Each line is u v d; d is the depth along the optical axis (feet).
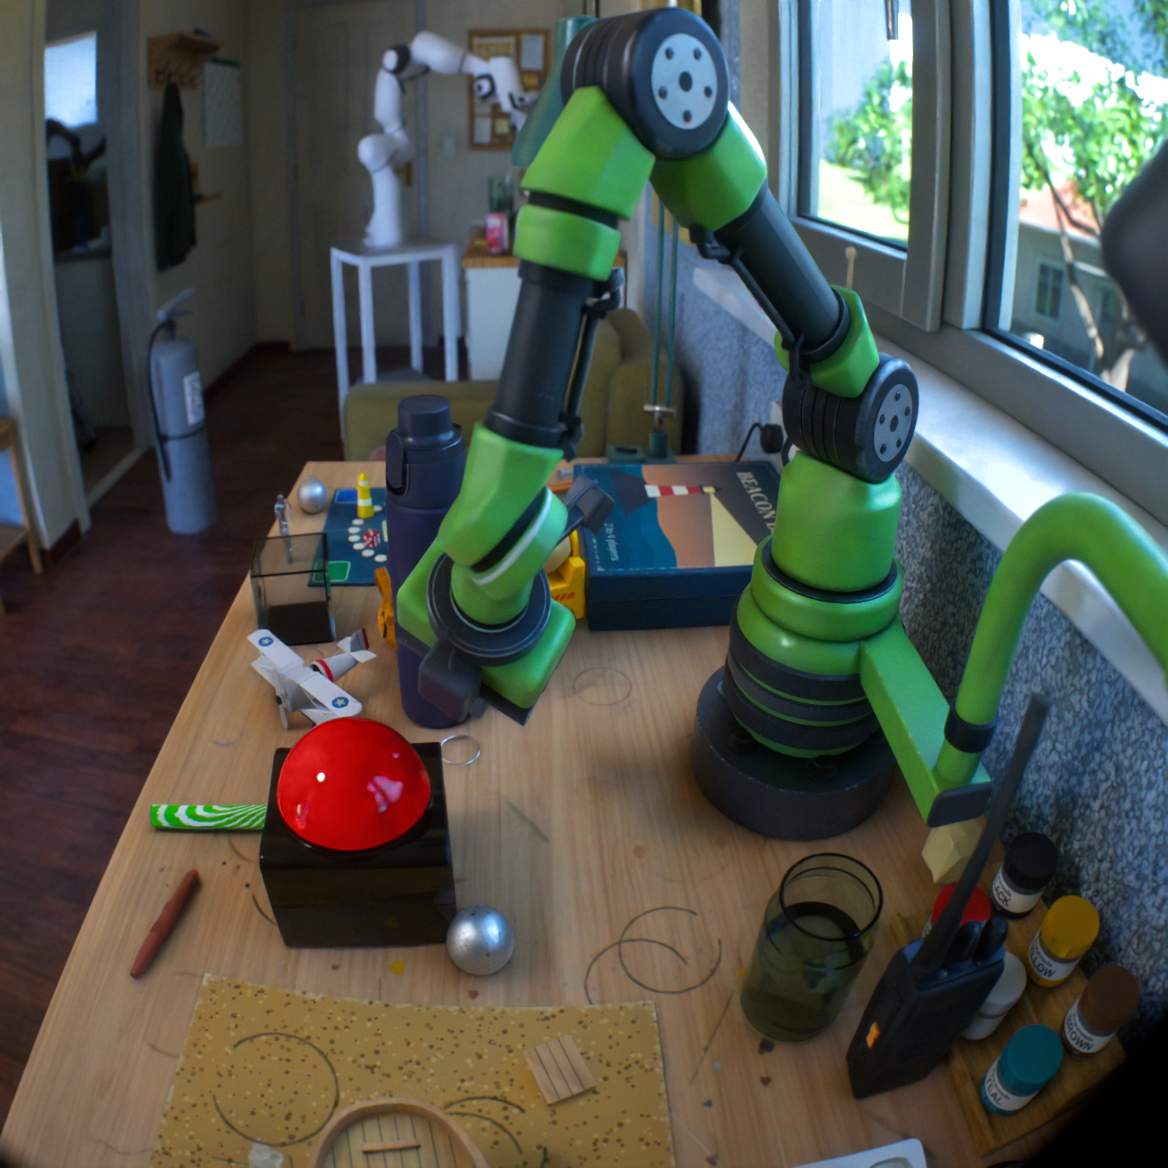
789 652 1.599
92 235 15.357
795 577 1.627
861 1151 0.842
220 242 13.750
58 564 7.700
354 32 14.486
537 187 1.081
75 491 8.263
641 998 1.263
